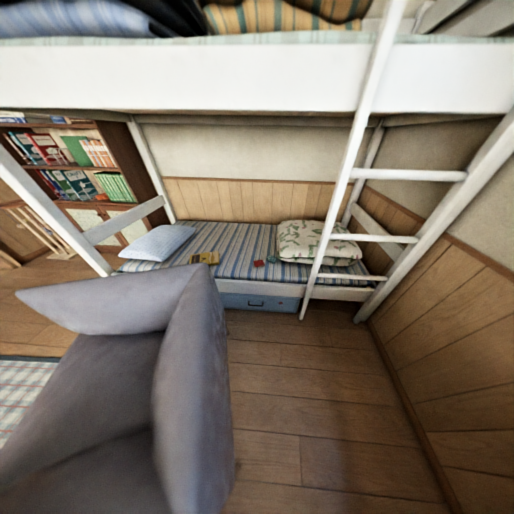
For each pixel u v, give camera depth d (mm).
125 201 1495
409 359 857
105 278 609
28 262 1777
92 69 466
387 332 1030
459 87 439
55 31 501
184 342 431
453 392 646
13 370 971
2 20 499
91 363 581
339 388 932
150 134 1327
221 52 428
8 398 869
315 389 926
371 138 1229
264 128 1248
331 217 677
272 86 463
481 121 609
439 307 719
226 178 1510
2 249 1612
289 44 436
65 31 497
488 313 555
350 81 446
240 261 1198
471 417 585
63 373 568
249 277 1097
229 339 1145
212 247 1338
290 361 1039
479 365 571
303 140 1280
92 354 611
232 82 463
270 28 472
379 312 1118
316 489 664
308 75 444
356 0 450
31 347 1081
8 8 478
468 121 652
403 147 992
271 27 470
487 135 589
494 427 524
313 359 1051
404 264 818
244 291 1137
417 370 807
